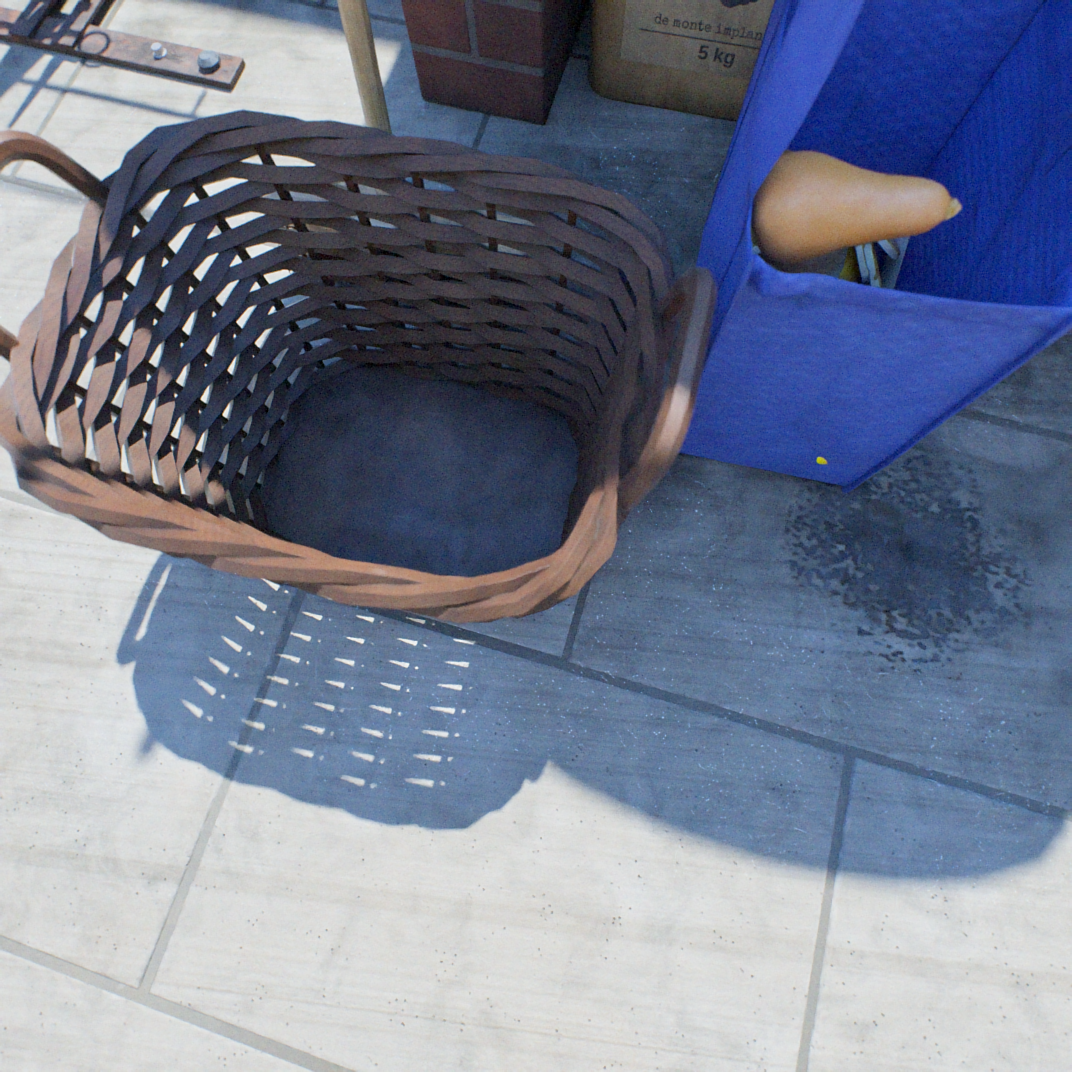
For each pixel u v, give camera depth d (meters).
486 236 0.511
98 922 0.599
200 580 0.688
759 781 0.617
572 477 0.700
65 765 0.639
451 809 0.618
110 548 0.701
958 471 0.697
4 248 0.815
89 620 0.679
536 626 0.664
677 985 0.572
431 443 0.716
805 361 0.475
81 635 0.675
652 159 0.822
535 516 0.689
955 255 0.567
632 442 0.397
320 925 0.593
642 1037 0.562
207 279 0.559
